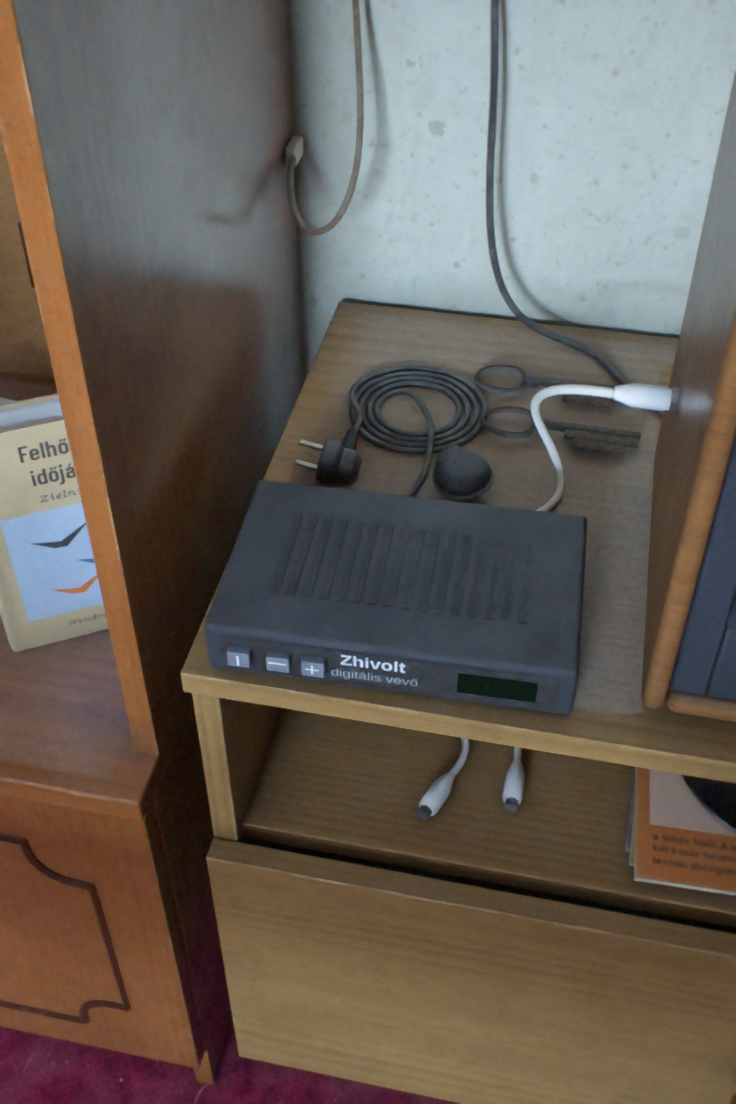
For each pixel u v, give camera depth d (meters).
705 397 0.582
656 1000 0.845
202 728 0.772
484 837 0.855
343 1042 0.997
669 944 0.794
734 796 0.865
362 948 0.883
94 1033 1.091
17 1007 1.081
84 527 0.850
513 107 0.910
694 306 0.709
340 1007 0.955
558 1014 0.888
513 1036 0.926
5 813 0.858
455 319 1.022
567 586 0.726
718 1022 0.847
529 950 0.835
